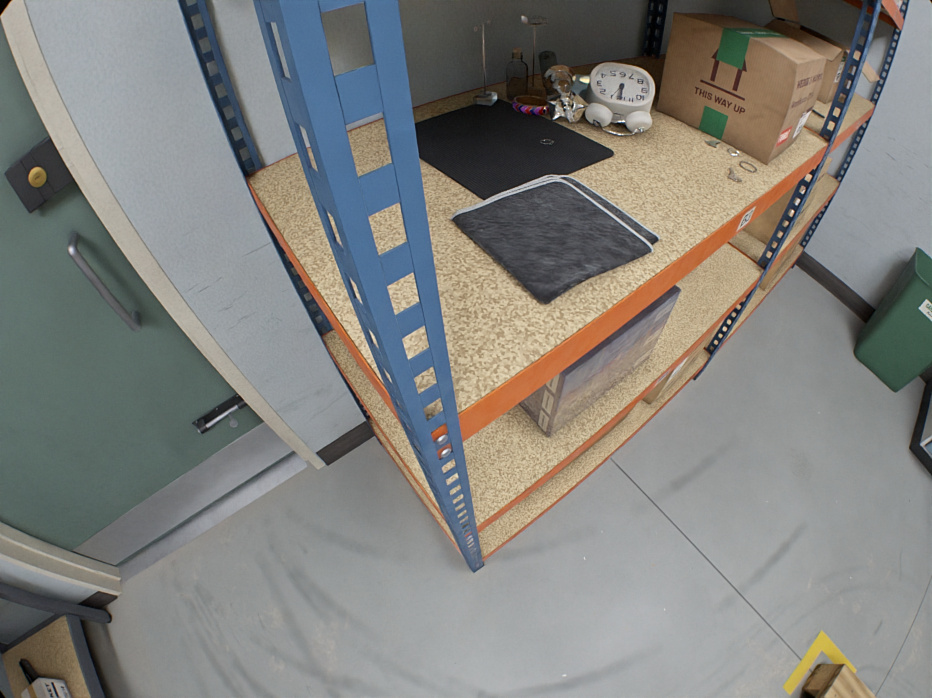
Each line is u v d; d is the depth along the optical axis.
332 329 0.940
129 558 1.090
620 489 1.235
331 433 1.240
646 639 0.957
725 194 0.494
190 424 0.964
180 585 1.065
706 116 0.592
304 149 0.137
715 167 0.539
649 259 0.416
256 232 0.677
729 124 0.566
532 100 0.663
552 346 0.356
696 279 0.987
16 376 0.534
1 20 0.185
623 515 1.185
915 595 0.807
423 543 1.172
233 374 0.845
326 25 0.498
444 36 0.625
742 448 1.273
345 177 0.131
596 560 1.112
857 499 1.089
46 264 0.489
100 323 0.636
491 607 1.053
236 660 0.937
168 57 0.387
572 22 0.742
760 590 0.984
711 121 0.590
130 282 0.640
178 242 0.585
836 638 0.825
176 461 1.003
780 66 0.431
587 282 0.399
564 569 1.105
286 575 1.110
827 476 1.164
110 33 0.305
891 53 0.807
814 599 0.925
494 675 0.936
